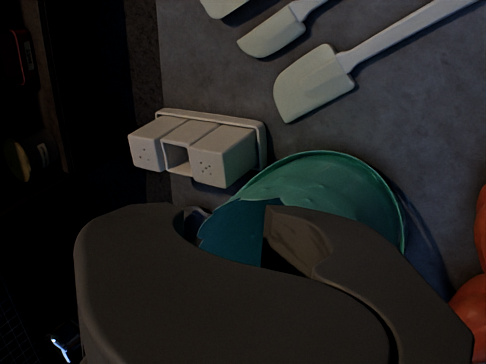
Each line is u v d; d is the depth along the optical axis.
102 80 1.476
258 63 0.459
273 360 0.061
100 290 0.077
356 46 0.387
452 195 0.405
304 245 0.126
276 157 0.502
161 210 0.137
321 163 0.433
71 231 1.894
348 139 0.442
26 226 1.675
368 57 0.384
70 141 1.210
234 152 0.459
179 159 0.522
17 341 1.702
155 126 0.522
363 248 0.103
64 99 1.150
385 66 0.387
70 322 0.444
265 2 0.423
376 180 0.428
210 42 0.480
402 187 0.431
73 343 0.429
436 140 0.391
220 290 0.081
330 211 0.364
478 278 0.403
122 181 1.669
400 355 0.063
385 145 0.422
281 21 0.409
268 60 0.451
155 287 0.080
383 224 0.395
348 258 0.097
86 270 0.084
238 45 0.454
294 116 0.457
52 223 1.788
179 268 0.088
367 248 0.103
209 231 0.453
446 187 0.405
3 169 1.518
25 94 1.196
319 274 0.089
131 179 1.631
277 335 0.068
